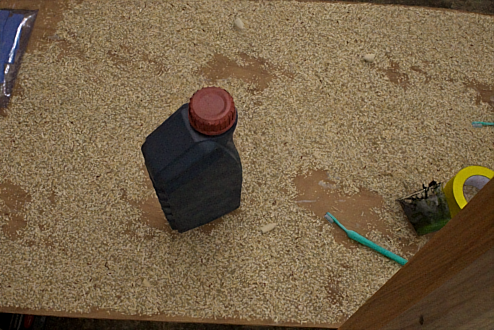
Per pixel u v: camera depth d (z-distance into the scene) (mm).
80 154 967
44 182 939
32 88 1034
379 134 999
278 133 993
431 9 1158
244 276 866
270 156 974
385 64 1081
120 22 1118
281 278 865
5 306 836
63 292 845
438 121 1019
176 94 1031
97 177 942
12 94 1027
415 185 951
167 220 911
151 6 1138
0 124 994
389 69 1075
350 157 976
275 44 1097
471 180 930
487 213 349
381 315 590
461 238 389
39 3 1141
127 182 942
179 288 855
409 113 1021
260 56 1083
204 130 609
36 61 1065
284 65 1073
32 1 1144
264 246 889
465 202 883
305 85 1051
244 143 983
